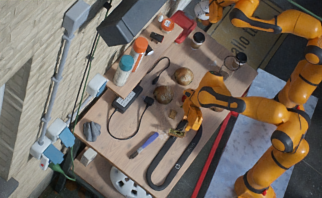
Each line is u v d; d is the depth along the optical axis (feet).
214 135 16.221
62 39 8.520
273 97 14.159
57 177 14.967
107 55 11.377
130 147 12.513
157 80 13.123
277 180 13.424
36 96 9.175
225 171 13.259
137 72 12.342
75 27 7.983
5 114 9.423
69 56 9.316
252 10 12.225
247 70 13.720
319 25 11.947
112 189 13.878
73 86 10.744
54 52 8.565
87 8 7.941
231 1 12.327
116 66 12.299
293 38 17.834
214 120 13.109
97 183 13.860
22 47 7.359
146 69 12.407
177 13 13.656
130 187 13.623
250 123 13.799
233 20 12.162
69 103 11.292
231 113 15.820
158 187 12.272
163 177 12.420
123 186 13.643
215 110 13.127
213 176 13.162
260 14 17.837
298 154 11.399
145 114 12.844
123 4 8.701
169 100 12.928
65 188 14.926
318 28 11.933
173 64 13.407
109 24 8.411
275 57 17.479
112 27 8.360
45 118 10.172
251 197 12.936
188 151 12.716
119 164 12.336
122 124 12.661
